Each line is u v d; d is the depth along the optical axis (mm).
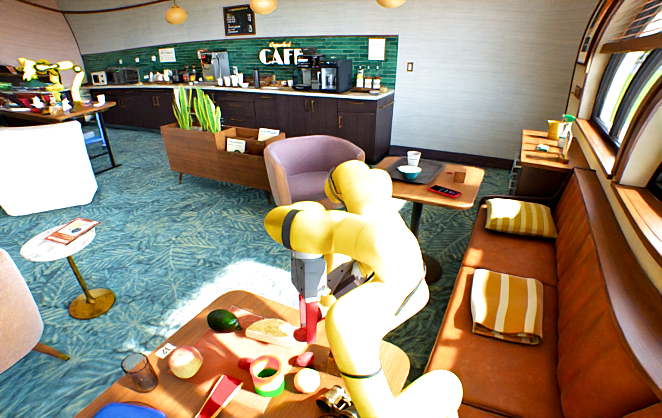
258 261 2437
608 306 941
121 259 2468
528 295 1400
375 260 493
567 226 1666
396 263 482
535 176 2148
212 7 4804
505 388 1060
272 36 4616
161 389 784
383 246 482
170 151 3550
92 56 6575
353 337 446
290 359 882
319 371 849
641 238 1074
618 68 2432
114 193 3556
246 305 1064
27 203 3072
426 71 3953
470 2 3392
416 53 3909
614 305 920
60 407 1430
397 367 856
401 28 3850
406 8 3718
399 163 2216
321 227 552
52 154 2970
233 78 4544
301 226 560
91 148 5170
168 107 5325
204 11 4896
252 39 4762
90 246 2620
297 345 923
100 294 2069
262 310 1044
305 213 579
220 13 4796
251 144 3168
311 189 2560
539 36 3247
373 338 454
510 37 3386
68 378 1538
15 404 1479
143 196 3474
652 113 1304
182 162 3542
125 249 2589
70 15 6311
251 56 4899
